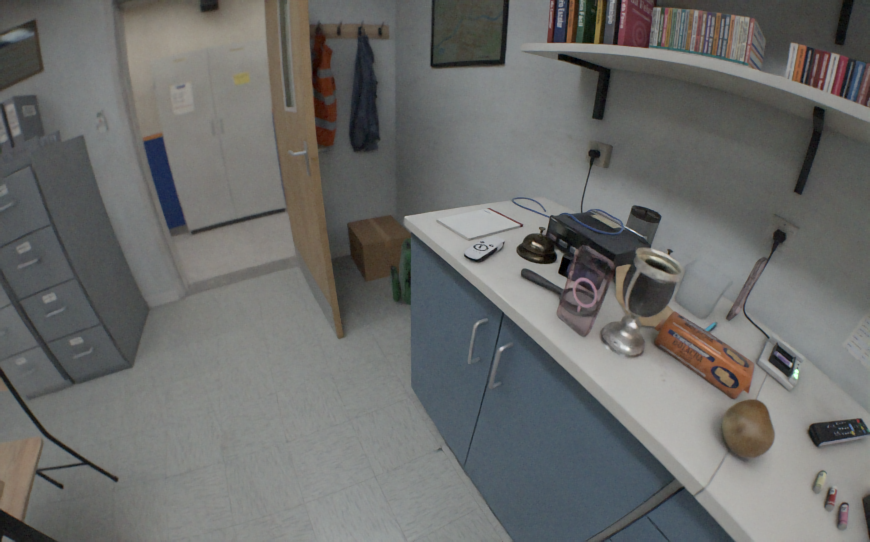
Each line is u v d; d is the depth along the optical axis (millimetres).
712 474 307
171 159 2487
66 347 1207
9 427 966
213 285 2235
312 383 1550
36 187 800
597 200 988
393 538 983
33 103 840
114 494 922
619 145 844
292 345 1760
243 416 1360
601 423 486
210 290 2181
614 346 501
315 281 1897
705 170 631
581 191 1036
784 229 463
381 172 2353
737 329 549
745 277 605
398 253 2272
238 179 2949
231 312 1979
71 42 846
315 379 1571
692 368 458
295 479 1143
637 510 450
